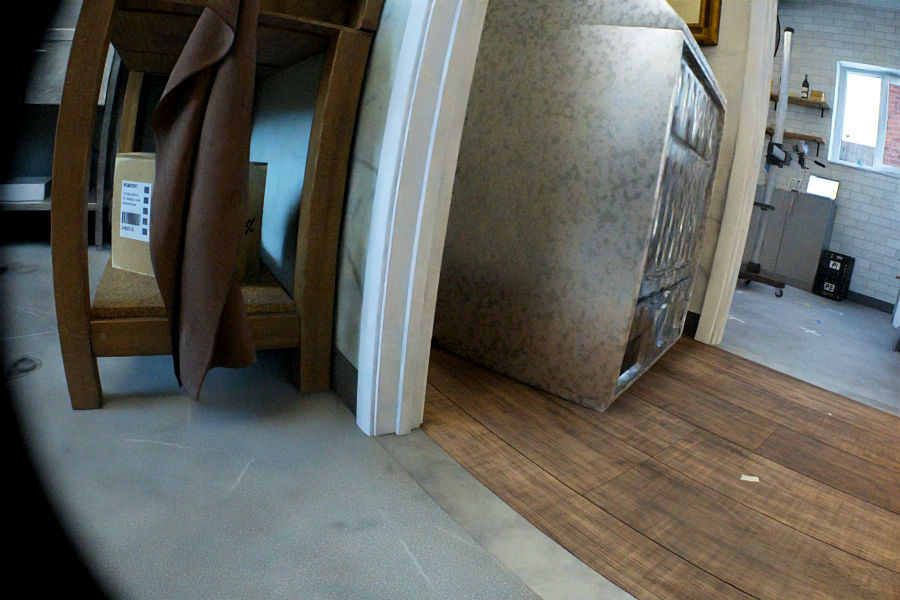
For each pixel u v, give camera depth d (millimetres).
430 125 757
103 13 449
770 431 1101
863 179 3789
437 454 823
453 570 546
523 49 1102
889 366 1851
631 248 1013
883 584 506
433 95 745
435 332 1299
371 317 793
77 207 512
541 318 1133
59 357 657
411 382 846
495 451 871
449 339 1276
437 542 595
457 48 735
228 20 530
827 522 706
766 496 804
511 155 1140
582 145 1049
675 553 635
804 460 954
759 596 528
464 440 889
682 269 1449
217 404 767
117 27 633
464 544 603
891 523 676
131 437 566
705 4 1739
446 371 1187
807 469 912
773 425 1138
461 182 1219
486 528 649
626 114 993
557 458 882
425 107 741
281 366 998
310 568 477
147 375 760
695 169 1302
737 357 1700
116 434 552
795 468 916
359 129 869
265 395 858
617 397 1106
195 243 611
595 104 1026
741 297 2998
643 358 1257
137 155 756
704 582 567
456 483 749
